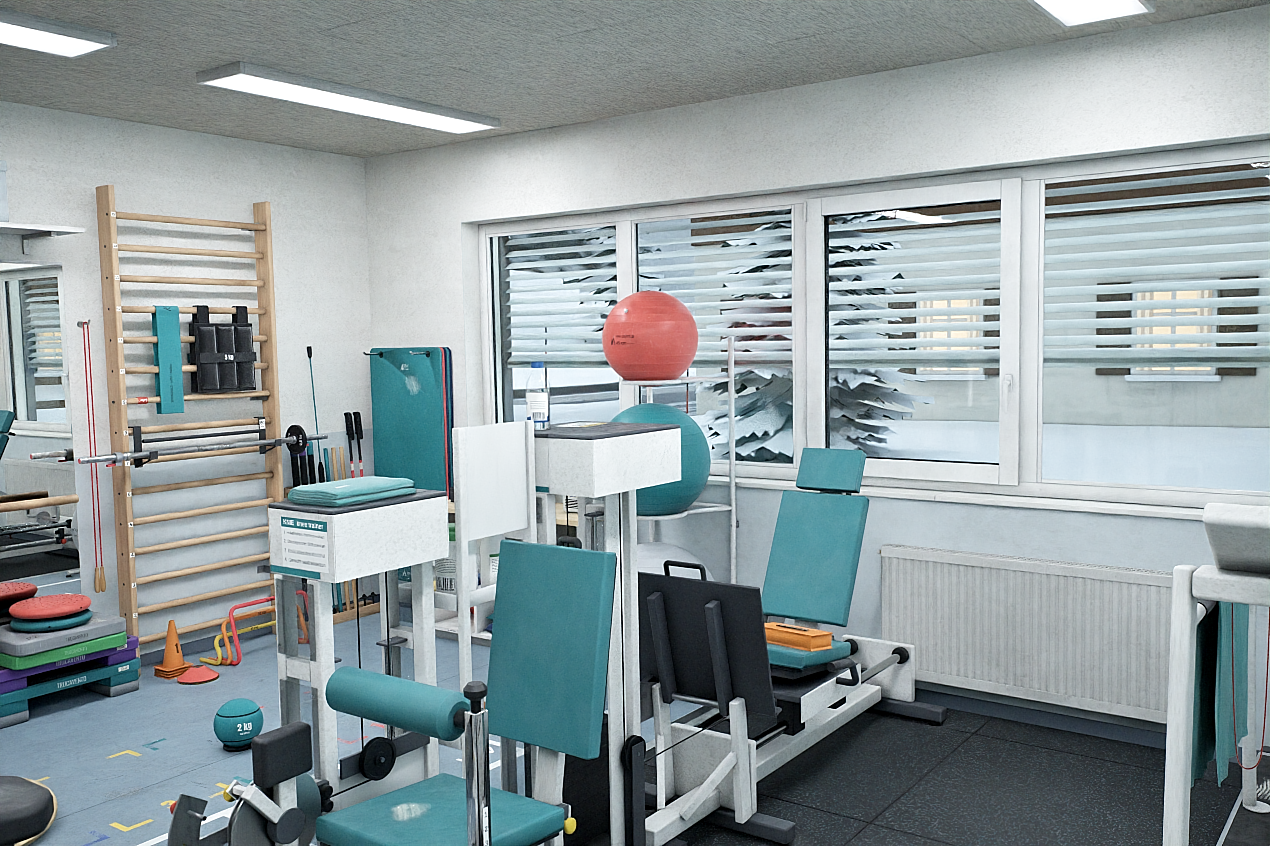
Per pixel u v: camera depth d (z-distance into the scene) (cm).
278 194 628.4
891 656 461.4
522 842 245.6
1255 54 398.9
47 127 525.8
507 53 436.8
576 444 305.2
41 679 501.1
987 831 363.7
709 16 392.1
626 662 350.2
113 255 535.8
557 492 310.5
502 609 288.3
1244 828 320.4
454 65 454.2
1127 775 407.8
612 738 329.0
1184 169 426.7
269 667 563.4
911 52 448.1
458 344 641.6
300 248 641.2
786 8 384.4
